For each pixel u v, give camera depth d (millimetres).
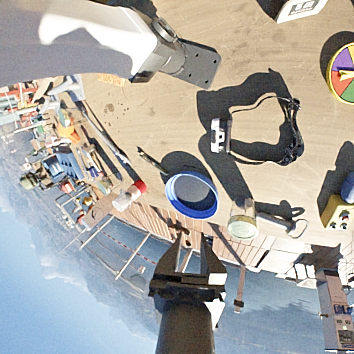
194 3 150
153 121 325
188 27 179
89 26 51
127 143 411
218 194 357
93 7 54
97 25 55
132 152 424
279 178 263
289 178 252
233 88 214
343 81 120
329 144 183
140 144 388
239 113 234
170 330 78
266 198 303
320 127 178
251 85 198
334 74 122
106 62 87
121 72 115
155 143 361
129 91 304
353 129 149
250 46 164
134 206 2375
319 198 238
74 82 338
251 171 285
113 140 435
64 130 458
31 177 1667
